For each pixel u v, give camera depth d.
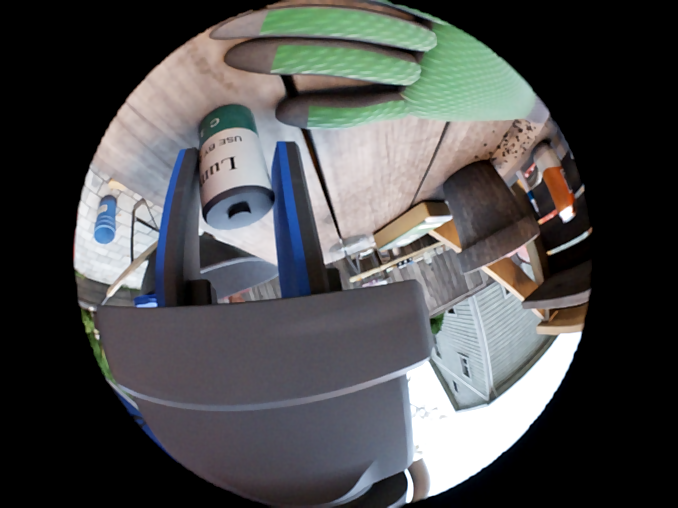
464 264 0.234
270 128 0.101
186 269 0.059
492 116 0.098
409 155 0.173
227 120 0.071
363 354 0.050
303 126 0.092
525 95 0.060
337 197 0.208
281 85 0.077
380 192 0.228
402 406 0.051
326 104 0.082
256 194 0.069
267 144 0.112
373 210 0.272
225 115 0.071
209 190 0.064
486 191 0.205
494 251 0.191
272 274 1.443
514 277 0.382
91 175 0.450
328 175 0.167
